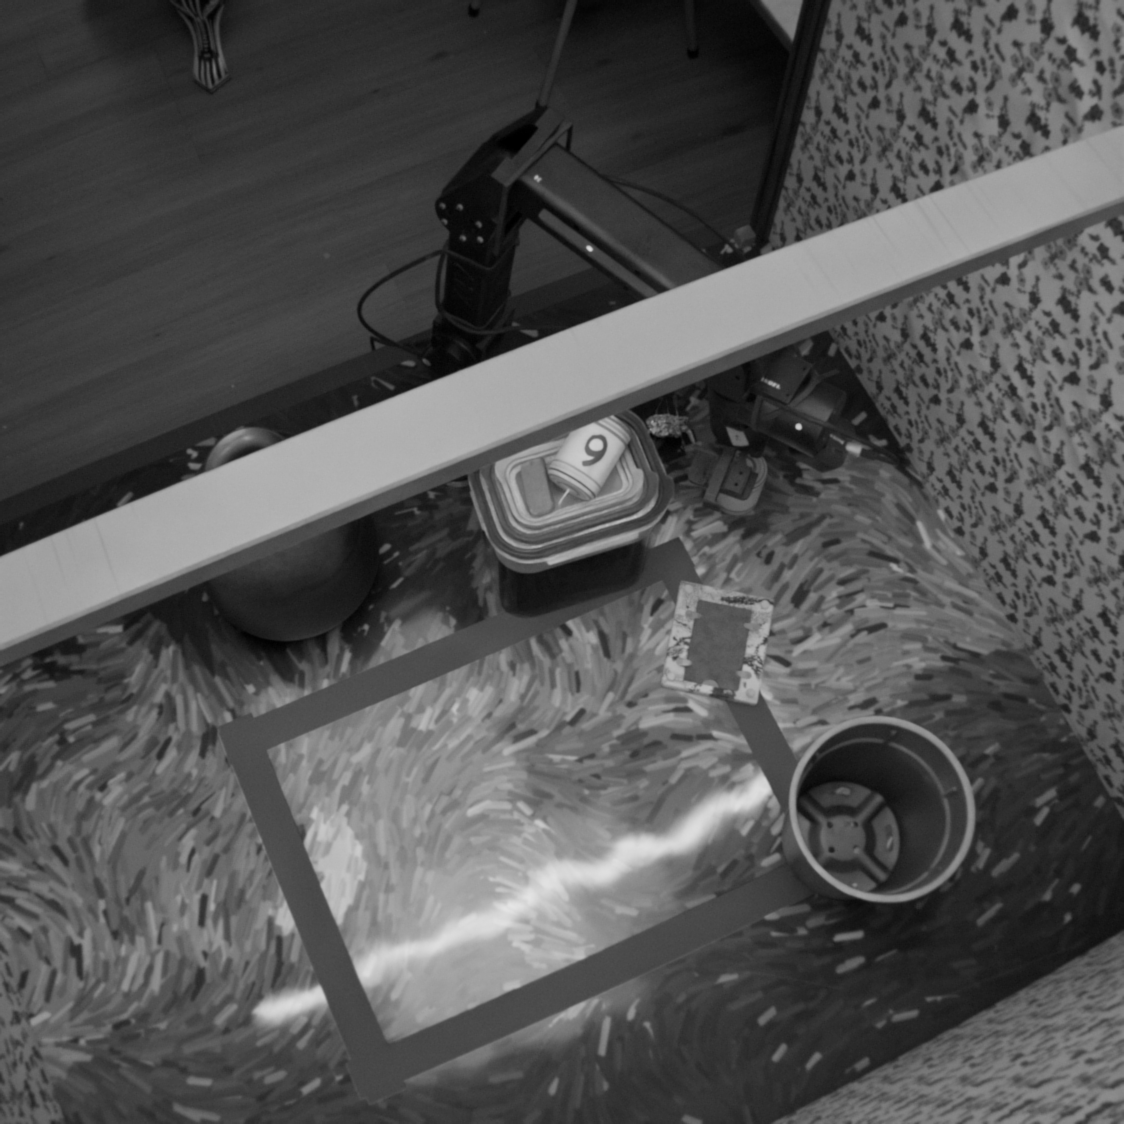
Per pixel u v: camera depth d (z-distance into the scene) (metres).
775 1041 1.151
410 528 1.354
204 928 1.191
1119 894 1.200
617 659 1.298
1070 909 1.195
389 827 1.231
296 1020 1.158
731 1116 1.124
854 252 0.516
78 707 1.276
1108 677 1.163
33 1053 1.122
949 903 1.200
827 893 1.172
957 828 1.091
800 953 1.183
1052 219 0.524
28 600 0.456
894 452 1.390
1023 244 0.527
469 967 1.179
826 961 1.179
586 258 1.033
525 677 1.290
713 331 0.501
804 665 1.295
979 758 1.256
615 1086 1.136
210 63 2.498
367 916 1.197
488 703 1.280
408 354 1.440
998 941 1.184
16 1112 1.017
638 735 1.267
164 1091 1.130
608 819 1.234
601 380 0.492
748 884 1.209
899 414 1.367
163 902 1.200
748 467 1.182
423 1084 1.136
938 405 1.278
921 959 1.179
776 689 1.285
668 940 1.188
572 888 1.208
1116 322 0.954
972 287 1.130
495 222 1.034
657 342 0.499
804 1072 1.139
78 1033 1.149
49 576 0.460
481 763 1.256
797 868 1.177
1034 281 1.036
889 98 1.128
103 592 0.458
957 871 1.212
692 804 1.240
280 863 1.216
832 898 1.203
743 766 1.254
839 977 1.173
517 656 1.299
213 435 1.400
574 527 1.143
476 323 1.240
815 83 1.242
